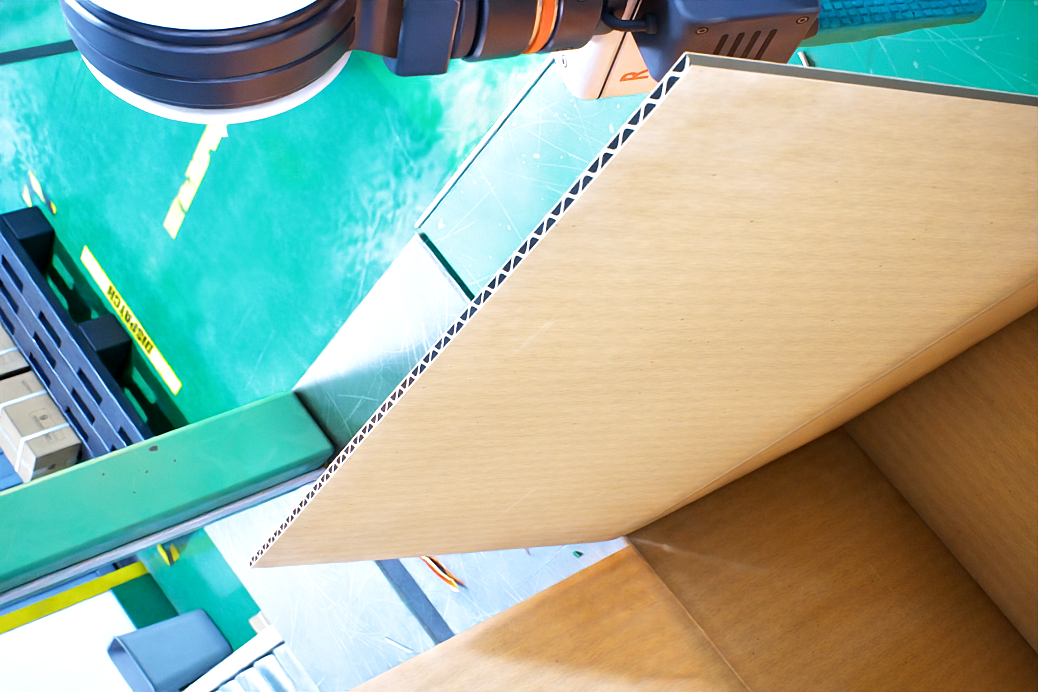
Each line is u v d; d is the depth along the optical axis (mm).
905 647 509
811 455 546
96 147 3094
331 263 2489
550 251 248
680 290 276
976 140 235
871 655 501
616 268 260
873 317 314
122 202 3113
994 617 534
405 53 312
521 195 665
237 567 1208
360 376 872
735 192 238
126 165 3006
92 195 3237
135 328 3393
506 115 646
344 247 2428
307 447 932
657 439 376
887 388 441
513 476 384
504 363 298
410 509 396
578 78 352
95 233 3327
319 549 421
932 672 507
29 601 4323
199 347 3131
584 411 340
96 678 4009
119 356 3502
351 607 1050
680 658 476
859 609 511
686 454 396
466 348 285
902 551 535
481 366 297
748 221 251
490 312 269
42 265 3696
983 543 529
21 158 3512
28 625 4013
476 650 472
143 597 4189
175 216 2919
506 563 835
